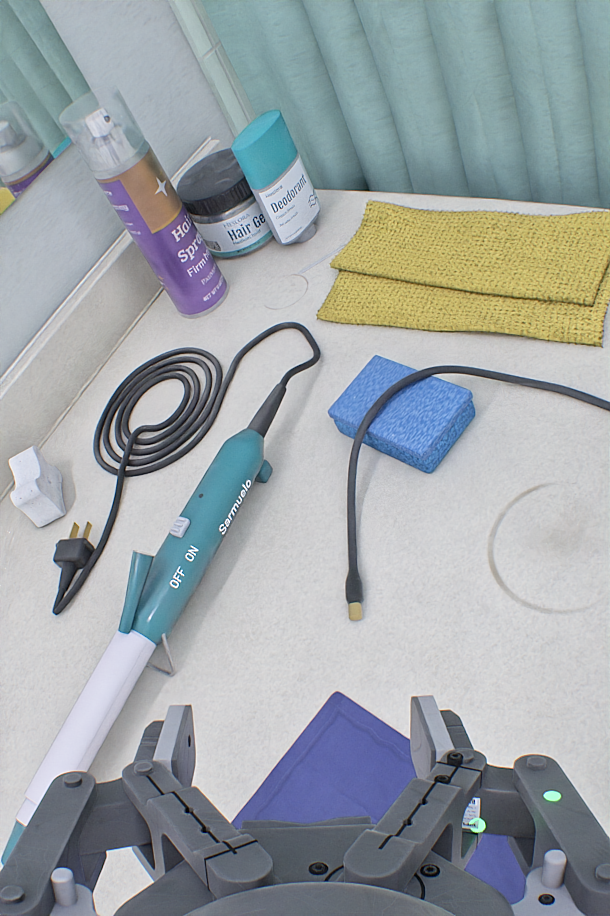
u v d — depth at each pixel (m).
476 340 0.571
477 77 0.605
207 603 0.518
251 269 0.729
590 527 0.448
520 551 0.457
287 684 0.460
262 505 0.551
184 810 0.172
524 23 0.540
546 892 0.152
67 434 0.682
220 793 0.432
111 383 0.703
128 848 0.429
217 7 0.706
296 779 0.420
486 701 0.410
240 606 0.507
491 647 0.428
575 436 0.490
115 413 0.674
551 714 0.392
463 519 0.485
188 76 0.748
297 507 0.539
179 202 0.648
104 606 0.548
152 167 0.611
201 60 0.749
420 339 0.593
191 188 0.714
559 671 0.405
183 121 0.758
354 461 0.519
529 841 0.188
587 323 0.533
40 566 0.596
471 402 0.517
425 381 0.530
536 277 0.572
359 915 0.109
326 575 0.497
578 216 0.593
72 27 0.626
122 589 0.552
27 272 0.656
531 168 0.662
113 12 0.656
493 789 0.191
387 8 0.591
